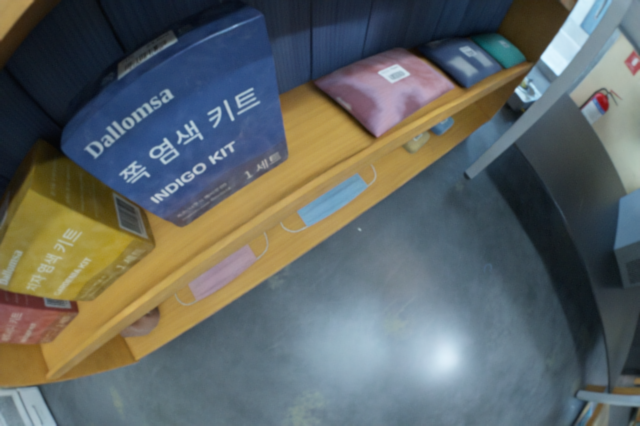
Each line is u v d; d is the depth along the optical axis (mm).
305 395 487
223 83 127
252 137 192
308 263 598
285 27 204
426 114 295
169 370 479
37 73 57
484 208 666
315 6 196
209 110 138
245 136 185
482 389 479
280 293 572
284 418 461
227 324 538
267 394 483
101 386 412
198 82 114
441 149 612
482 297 575
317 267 596
